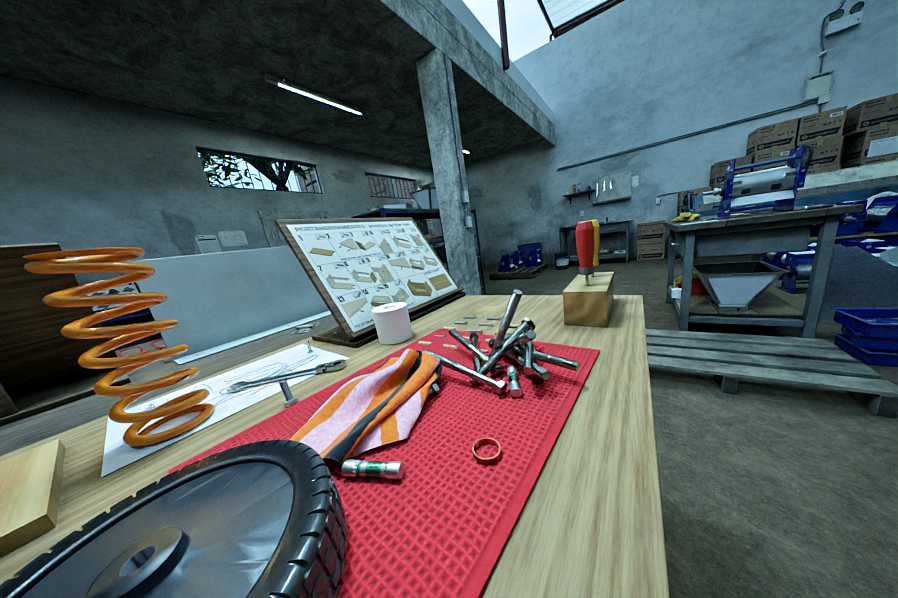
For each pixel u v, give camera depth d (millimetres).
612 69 4958
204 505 167
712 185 4470
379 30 2073
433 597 141
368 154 5297
